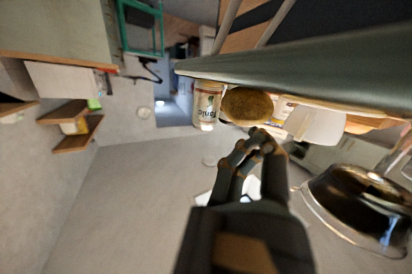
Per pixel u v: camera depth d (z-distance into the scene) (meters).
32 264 0.816
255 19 0.536
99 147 2.248
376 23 0.275
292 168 2.373
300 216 1.491
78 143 1.249
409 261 1.205
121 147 2.328
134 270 0.936
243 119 0.191
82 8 0.836
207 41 2.406
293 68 0.062
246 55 0.089
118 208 1.328
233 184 0.127
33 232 0.850
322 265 1.097
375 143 1.586
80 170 1.542
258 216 0.066
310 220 1.465
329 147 1.925
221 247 0.060
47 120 1.011
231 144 2.964
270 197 0.079
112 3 1.645
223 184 0.115
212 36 2.403
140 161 2.041
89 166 1.795
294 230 0.061
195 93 0.262
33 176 0.904
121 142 2.434
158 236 1.146
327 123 0.203
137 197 1.467
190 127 3.054
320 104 0.177
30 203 0.856
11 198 0.744
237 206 0.080
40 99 1.060
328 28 0.342
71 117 1.099
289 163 2.518
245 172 0.133
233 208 0.079
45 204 0.975
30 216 0.844
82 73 1.004
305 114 0.220
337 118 0.200
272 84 0.076
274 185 0.082
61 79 0.964
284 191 0.080
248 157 0.134
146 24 1.655
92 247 1.024
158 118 3.981
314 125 0.210
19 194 0.792
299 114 0.229
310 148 2.141
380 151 1.506
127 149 2.294
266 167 0.094
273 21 0.288
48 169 1.048
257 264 0.053
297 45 0.062
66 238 1.056
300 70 0.060
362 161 1.646
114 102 2.109
